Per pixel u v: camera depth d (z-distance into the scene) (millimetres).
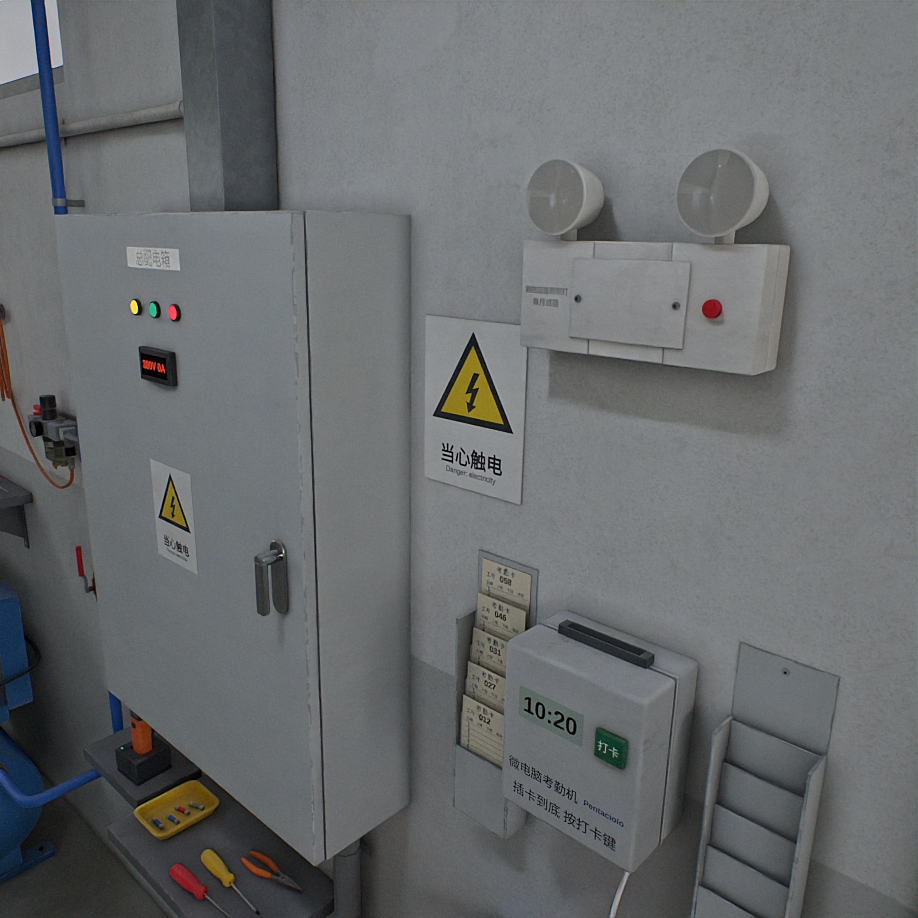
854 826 818
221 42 1148
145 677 1497
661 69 808
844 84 699
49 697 2570
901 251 693
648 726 834
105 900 2260
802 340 764
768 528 822
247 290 1032
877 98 684
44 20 1614
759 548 832
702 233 739
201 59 1168
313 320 996
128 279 1249
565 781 919
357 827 1247
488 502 1085
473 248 1020
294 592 1090
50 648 2471
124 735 1991
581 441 961
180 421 1219
